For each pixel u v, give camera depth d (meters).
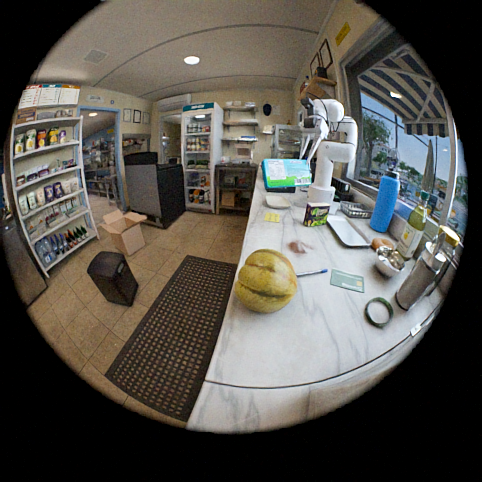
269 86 2.165
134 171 1.854
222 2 0.365
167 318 0.790
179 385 0.282
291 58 1.153
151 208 1.965
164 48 0.929
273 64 1.387
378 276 0.183
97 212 2.343
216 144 2.384
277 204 0.614
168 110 2.730
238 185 2.461
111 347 0.363
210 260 1.514
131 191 1.990
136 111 2.336
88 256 1.151
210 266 1.430
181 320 0.793
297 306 0.178
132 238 1.441
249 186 2.584
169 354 0.498
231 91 2.439
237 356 0.107
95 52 0.448
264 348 0.116
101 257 0.789
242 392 0.054
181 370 0.400
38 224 0.620
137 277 1.122
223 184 2.509
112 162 2.530
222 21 0.621
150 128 2.943
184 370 0.405
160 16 0.405
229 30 0.763
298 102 1.869
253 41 0.935
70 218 1.046
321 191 0.545
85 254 1.160
